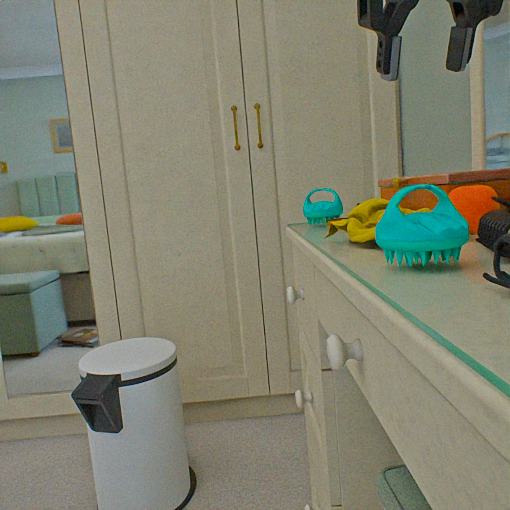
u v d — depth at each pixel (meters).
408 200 0.744
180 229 1.535
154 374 1.127
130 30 1.452
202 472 1.361
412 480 0.589
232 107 1.490
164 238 1.537
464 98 1.096
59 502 1.278
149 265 1.547
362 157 1.523
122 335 1.573
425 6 1.266
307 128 1.506
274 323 1.584
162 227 1.532
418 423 0.276
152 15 1.448
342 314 0.482
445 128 1.209
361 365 0.415
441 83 1.210
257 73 1.479
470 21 0.395
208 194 1.523
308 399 0.844
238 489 1.269
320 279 0.613
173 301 1.565
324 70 1.485
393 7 0.391
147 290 1.560
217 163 1.514
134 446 1.117
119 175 1.506
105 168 1.502
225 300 1.570
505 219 0.408
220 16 1.454
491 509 0.194
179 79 1.475
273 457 1.406
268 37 1.473
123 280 1.550
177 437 1.199
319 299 0.638
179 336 1.581
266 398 1.660
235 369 1.605
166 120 1.490
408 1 0.368
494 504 0.191
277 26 1.464
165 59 1.466
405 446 0.306
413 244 0.373
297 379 1.612
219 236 1.542
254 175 1.519
